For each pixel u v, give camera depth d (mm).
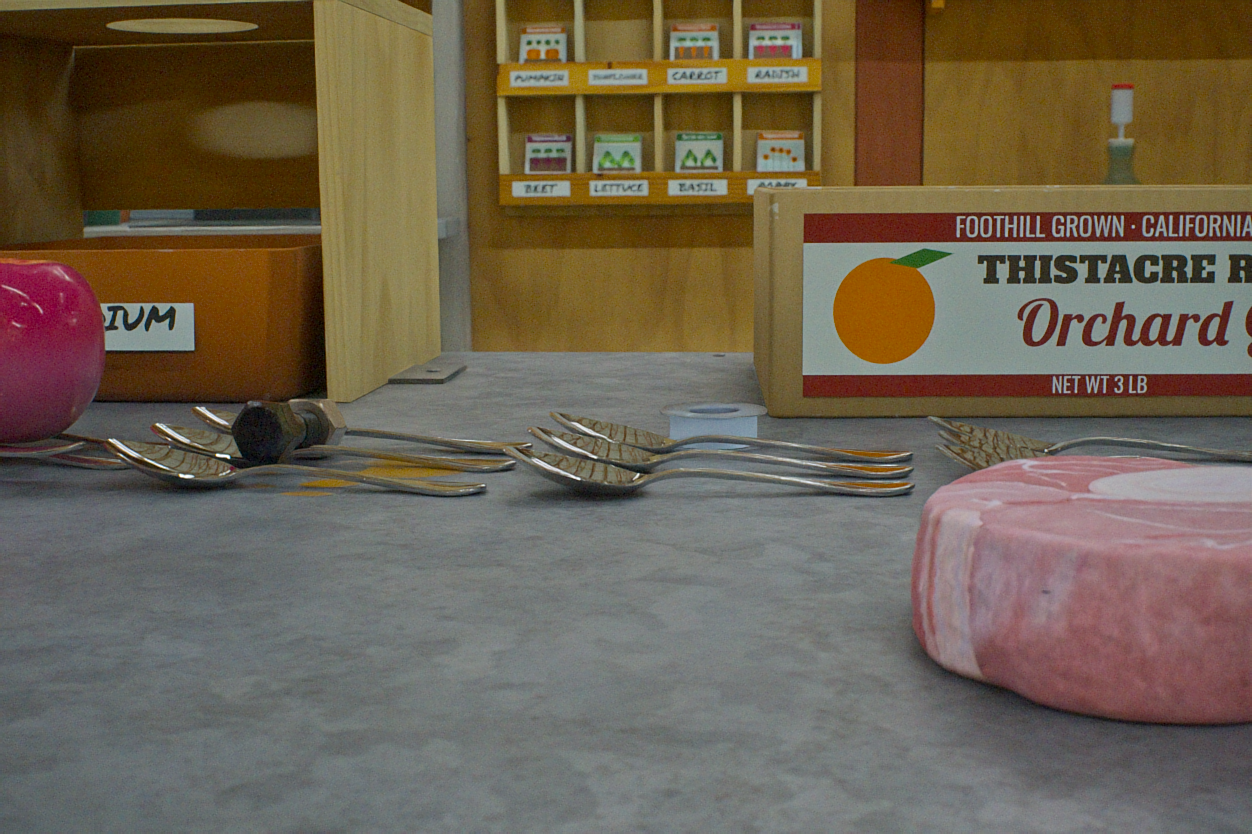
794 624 370
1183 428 647
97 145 946
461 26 2725
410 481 532
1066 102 2672
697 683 328
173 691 325
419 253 884
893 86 2696
